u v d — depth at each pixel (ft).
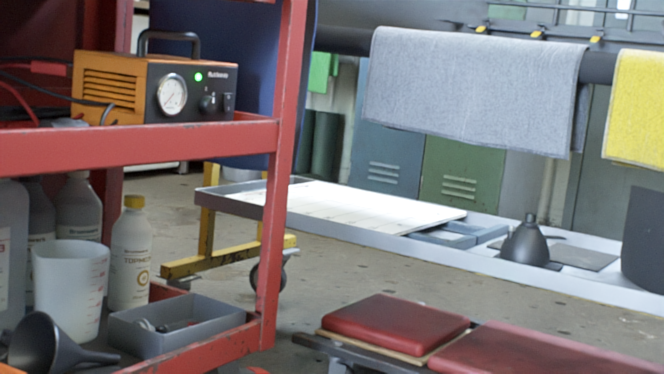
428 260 5.079
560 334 7.120
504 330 5.814
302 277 7.999
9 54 4.650
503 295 8.114
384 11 6.264
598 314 7.821
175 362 3.985
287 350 6.090
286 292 7.472
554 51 4.560
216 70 4.308
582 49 4.503
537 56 4.593
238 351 4.414
